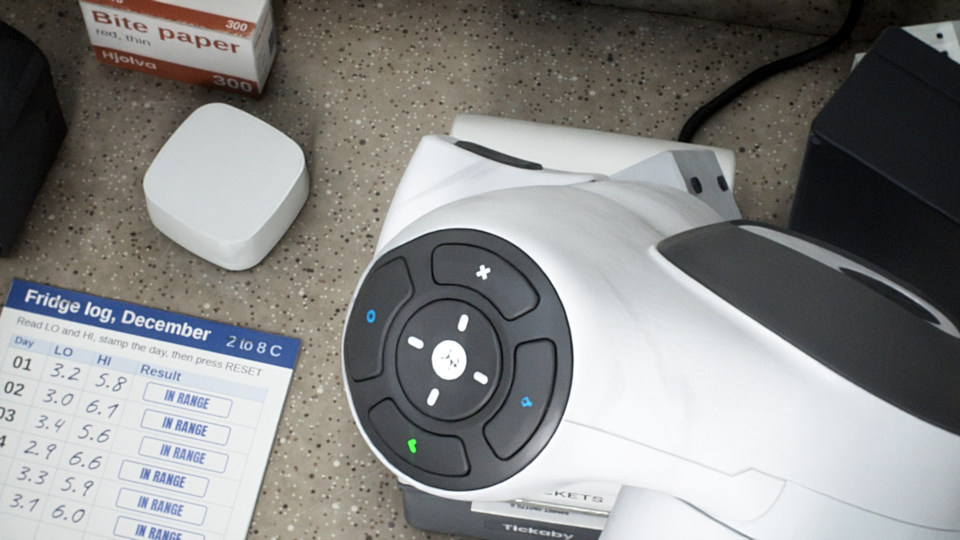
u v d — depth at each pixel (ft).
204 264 3.618
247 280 3.606
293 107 3.750
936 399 1.901
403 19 3.829
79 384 3.516
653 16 3.833
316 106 3.751
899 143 2.414
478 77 3.777
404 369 1.913
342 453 3.472
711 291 1.954
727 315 1.935
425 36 3.814
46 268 3.614
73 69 3.784
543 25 3.824
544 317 1.856
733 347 1.902
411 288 1.911
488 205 1.955
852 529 1.896
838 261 2.056
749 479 1.890
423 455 1.904
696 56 3.797
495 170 2.371
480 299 1.878
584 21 3.828
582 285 1.870
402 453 1.917
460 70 3.783
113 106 3.751
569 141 3.255
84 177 3.690
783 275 1.952
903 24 3.739
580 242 1.931
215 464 3.456
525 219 1.927
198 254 3.606
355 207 3.666
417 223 1.958
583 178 2.328
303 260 3.622
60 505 3.425
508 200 1.980
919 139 2.416
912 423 1.886
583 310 1.858
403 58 3.794
